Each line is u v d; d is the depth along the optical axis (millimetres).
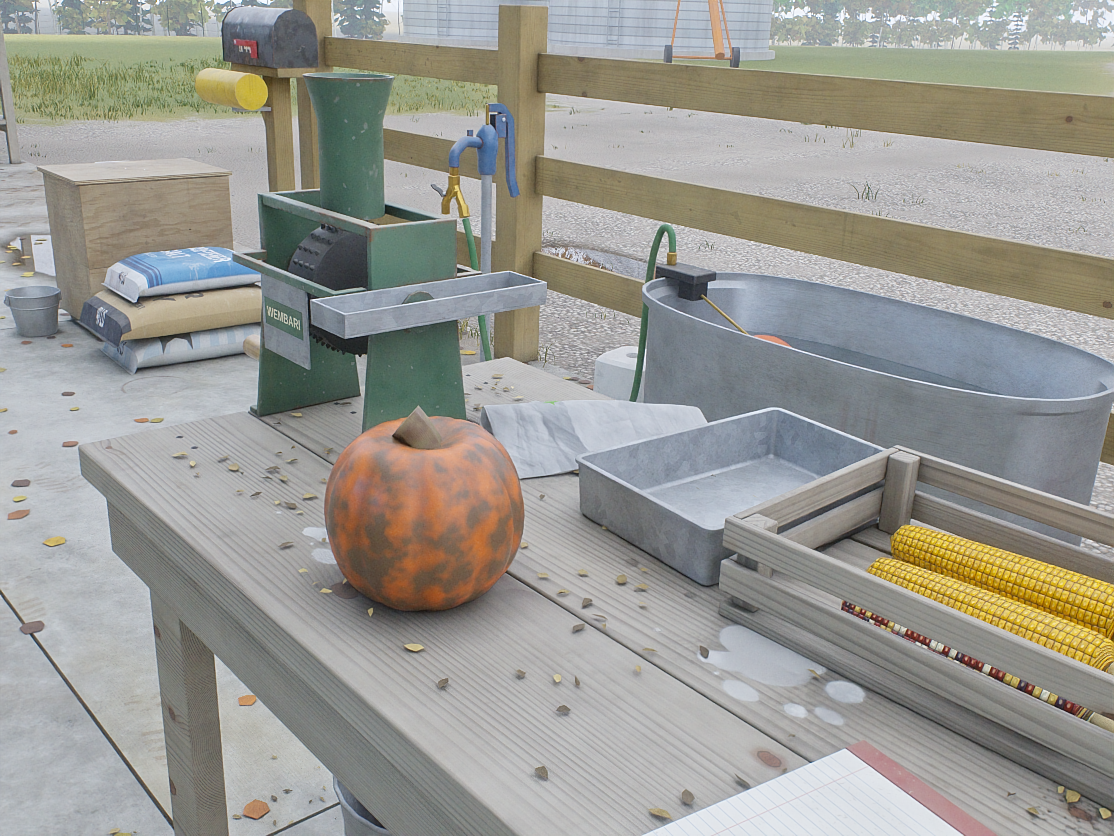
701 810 685
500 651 860
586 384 4162
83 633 2430
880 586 796
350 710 819
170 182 4462
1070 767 729
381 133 1166
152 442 1241
